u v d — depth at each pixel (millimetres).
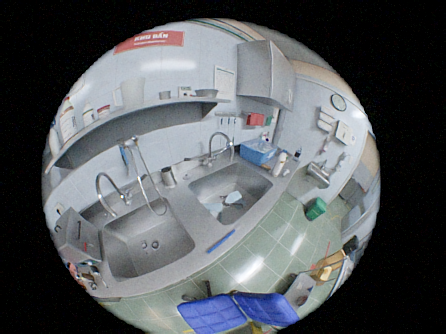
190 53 232
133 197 582
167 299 493
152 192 626
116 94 211
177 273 286
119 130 349
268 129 1286
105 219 409
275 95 454
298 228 1172
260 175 792
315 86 404
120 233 498
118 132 351
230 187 1046
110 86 151
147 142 502
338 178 763
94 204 385
